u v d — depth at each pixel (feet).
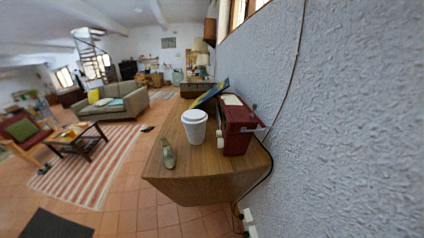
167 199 2.330
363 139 0.239
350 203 0.235
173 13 7.480
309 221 0.445
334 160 0.389
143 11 5.855
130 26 8.111
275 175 0.966
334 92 0.386
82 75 9.096
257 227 1.164
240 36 1.564
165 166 0.821
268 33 0.855
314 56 0.461
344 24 0.209
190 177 0.806
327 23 0.291
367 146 0.217
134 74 12.072
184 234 1.619
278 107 0.935
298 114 0.693
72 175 1.792
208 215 2.101
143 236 1.353
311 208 0.469
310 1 0.311
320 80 0.464
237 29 1.633
